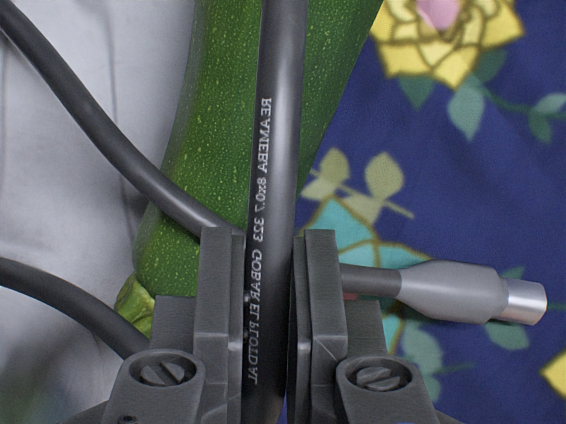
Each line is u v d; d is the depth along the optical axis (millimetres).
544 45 400
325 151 416
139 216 428
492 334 436
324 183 420
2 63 411
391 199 420
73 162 422
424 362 441
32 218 430
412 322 436
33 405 384
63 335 421
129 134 418
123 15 404
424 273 405
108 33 406
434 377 443
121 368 206
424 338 438
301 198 422
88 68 411
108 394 451
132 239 431
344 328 214
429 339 438
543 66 403
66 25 406
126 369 206
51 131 419
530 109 408
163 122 416
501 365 440
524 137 411
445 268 408
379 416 197
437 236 424
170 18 404
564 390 442
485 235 423
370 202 421
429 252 426
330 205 422
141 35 406
